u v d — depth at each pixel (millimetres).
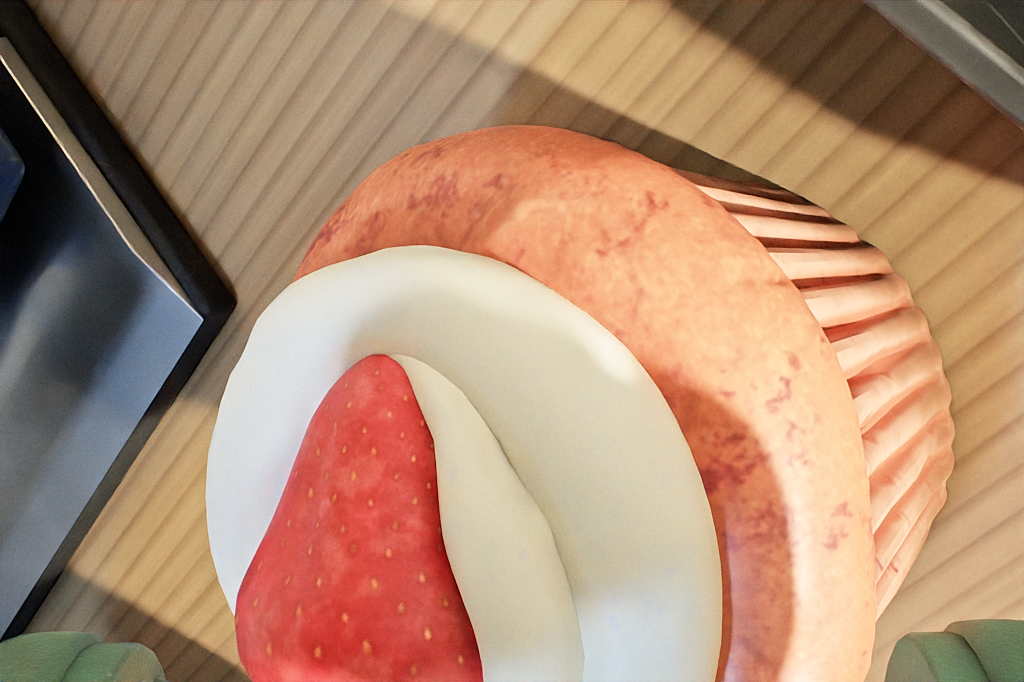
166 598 279
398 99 219
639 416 131
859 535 139
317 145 231
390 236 155
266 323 146
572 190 142
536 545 132
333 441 139
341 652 133
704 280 136
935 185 172
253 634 139
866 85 175
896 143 174
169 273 247
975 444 175
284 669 136
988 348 172
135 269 248
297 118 233
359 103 224
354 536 135
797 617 137
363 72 222
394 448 137
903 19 125
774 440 135
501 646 131
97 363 260
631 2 192
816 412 136
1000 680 99
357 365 142
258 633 139
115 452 267
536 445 132
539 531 133
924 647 105
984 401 173
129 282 249
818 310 148
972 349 173
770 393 135
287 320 145
